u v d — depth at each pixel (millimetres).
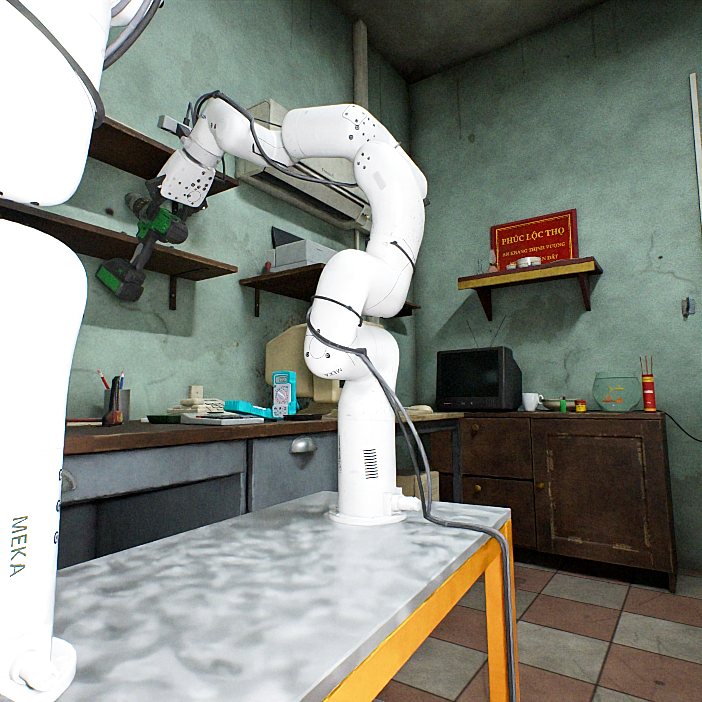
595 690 1386
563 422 2345
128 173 1639
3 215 1182
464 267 3121
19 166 317
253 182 2074
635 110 2646
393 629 433
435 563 567
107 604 463
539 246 2848
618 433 2213
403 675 1464
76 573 549
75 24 325
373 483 764
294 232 2323
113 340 1556
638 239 2587
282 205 2266
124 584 513
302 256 1958
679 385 2435
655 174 2568
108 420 1149
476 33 2991
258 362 2070
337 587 497
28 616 314
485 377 2594
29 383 320
